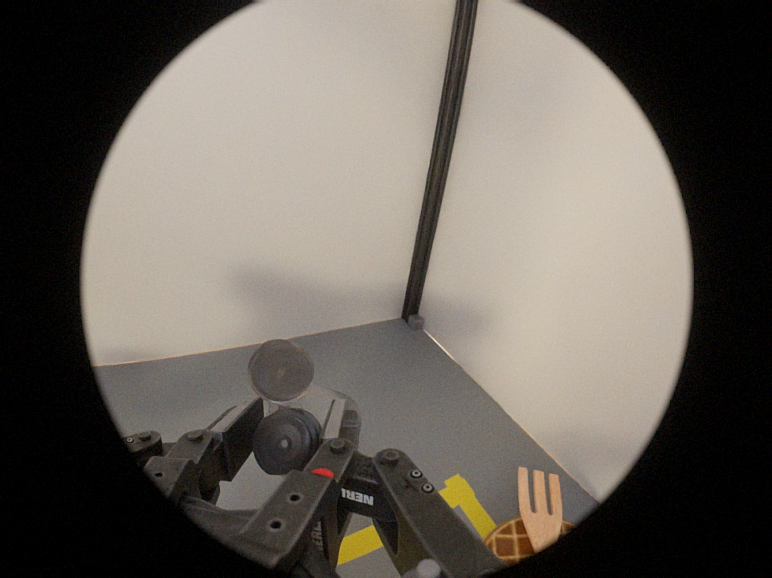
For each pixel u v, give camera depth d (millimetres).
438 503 63
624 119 253
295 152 409
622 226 278
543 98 338
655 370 252
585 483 322
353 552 244
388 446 369
